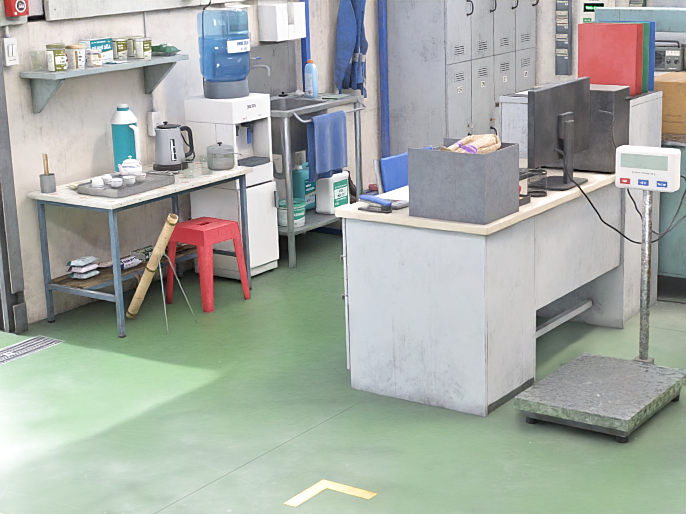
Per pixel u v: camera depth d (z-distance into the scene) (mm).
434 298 4942
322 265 7192
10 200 6010
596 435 4721
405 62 8410
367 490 4329
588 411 4653
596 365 5124
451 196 4814
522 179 5550
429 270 4927
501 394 5010
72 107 6357
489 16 8594
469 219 4791
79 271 6232
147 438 4834
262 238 6964
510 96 6050
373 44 8390
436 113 8359
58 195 6066
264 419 4981
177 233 6442
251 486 4390
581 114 5479
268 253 7022
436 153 4811
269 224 6999
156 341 5966
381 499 4258
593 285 5948
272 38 7392
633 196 5933
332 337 5938
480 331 4854
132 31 6626
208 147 6562
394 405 5080
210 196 6883
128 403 5198
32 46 6109
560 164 5726
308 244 7674
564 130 5319
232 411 5074
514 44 8918
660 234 5673
